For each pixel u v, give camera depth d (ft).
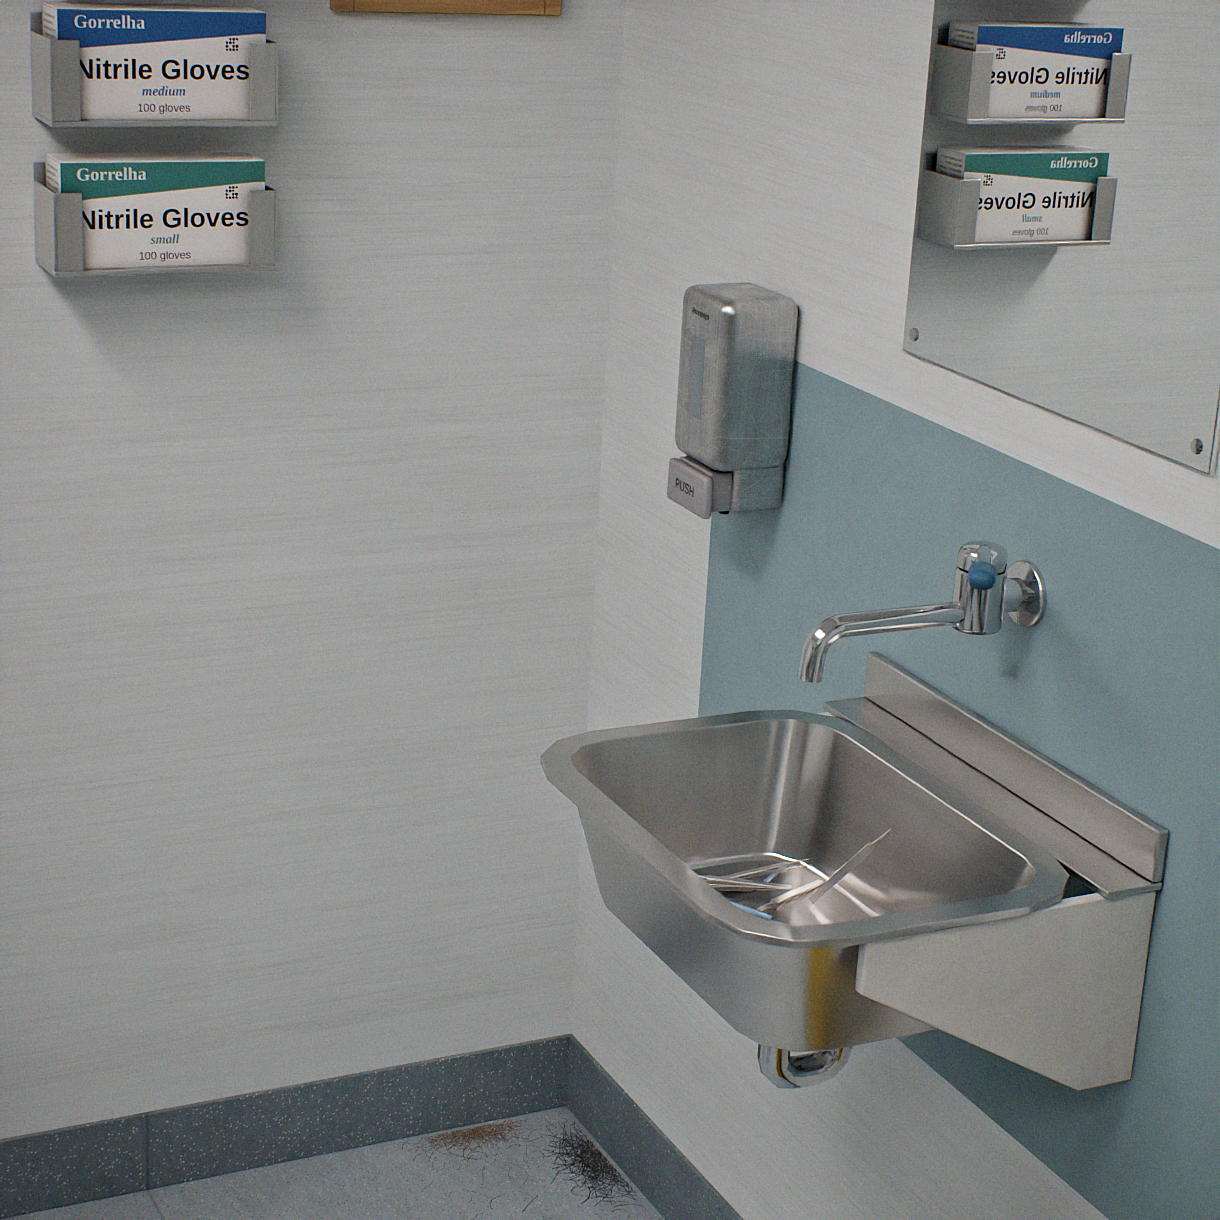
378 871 10.269
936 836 7.504
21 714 9.334
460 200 9.493
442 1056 10.710
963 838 7.388
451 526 9.918
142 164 8.624
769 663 9.002
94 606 9.331
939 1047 8.197
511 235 9.638
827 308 8.399
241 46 8.653
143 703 9.548
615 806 7.305
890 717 8.166
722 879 7.813
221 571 9.524
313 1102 10.457
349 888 10.231
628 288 9.758
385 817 10.203
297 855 10.069
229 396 9.315
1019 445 7.461
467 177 9.477
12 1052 9.760
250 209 8.818
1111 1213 7.406
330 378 9.479
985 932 6.798
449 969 10.584
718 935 6.838
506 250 9.648
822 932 6.570
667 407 9.551
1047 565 7.385
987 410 7.596
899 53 7.849
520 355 9.819
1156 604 6.932
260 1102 10.336
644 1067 10.323
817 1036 6.839
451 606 10.033
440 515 9.880
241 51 8.658
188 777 9.735
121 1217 10.015
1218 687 6.723
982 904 6.801
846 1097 8.801
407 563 9.880
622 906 7.521
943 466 7.842
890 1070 8.505
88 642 9.366
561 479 10.081
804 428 8.610
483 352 9.741
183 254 8.793
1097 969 7.041
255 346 9.299
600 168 9.722
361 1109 10.580
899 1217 8.545
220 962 10.062
